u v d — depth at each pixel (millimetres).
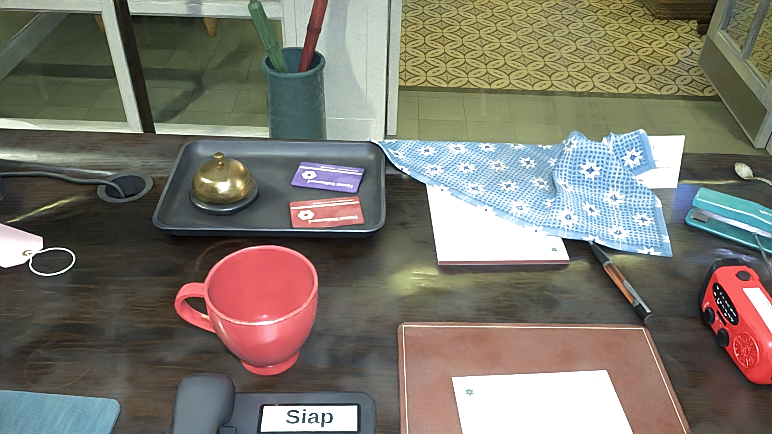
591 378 635
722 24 3107
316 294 595
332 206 829
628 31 3653
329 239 788
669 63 3355
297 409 565
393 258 764
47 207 822
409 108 2942
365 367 643
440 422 593
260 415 560
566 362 649
